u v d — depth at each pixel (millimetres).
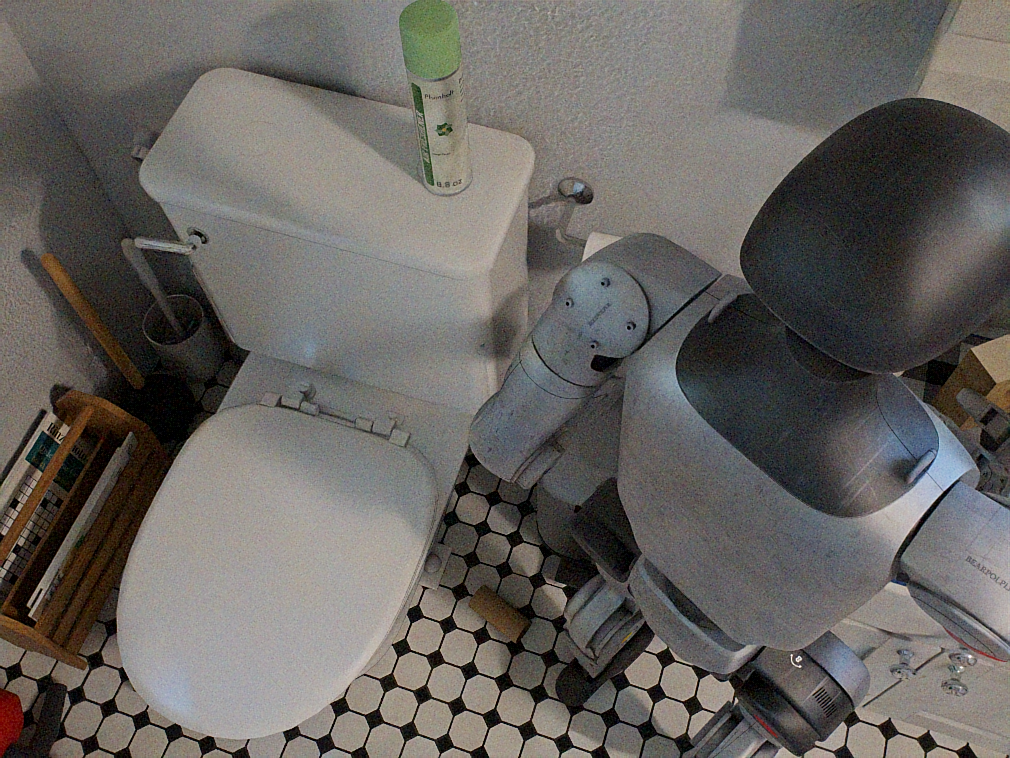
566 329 671
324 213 1103
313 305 1262
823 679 904
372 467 1331
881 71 942
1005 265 420
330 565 1266
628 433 675
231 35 1200
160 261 1781
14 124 1389
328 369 1419
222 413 1384
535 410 724
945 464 561
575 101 1106
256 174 1134
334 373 1424
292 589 1252
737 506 601
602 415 1518
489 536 1733
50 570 1460
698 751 1203
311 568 1265
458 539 1732
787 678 904
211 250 1224
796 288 430
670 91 1049
